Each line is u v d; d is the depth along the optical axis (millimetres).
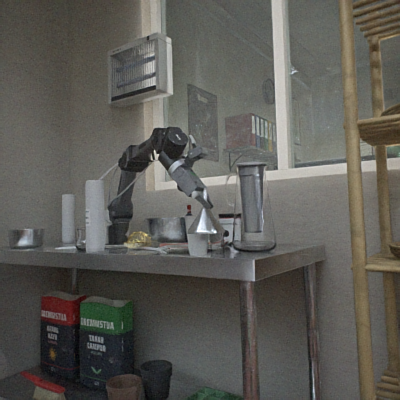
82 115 2252
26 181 2079
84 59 2258
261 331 1561
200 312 1732
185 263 1071
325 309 1420
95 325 1673
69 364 1773
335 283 1403
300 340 1469
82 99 2257
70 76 2328
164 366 1632
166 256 1111
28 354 2031
